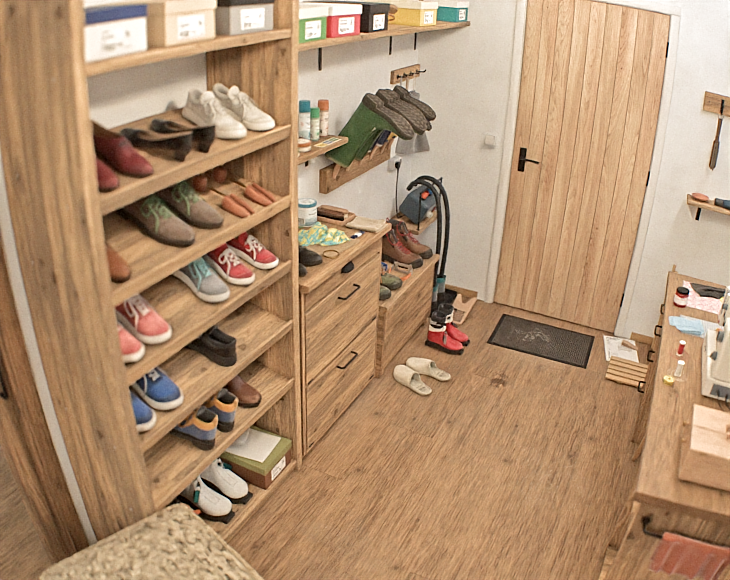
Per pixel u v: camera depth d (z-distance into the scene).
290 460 2.755
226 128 1.908
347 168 3.235
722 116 3.096
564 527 2.520
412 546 2.440
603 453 2.938
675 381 2.199
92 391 1.709
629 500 2.190
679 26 3.003
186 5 1.549
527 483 2.766
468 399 3.322
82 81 1.282
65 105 1.303
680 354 2.352
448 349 3.691
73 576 1.553
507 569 2.329
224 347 2.134
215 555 1.679
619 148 3.472
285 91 2.054
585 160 3.599
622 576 1.874
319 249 2.700
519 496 2.693
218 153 1.796
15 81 1.361
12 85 1.372
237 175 2.288
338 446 2.971
